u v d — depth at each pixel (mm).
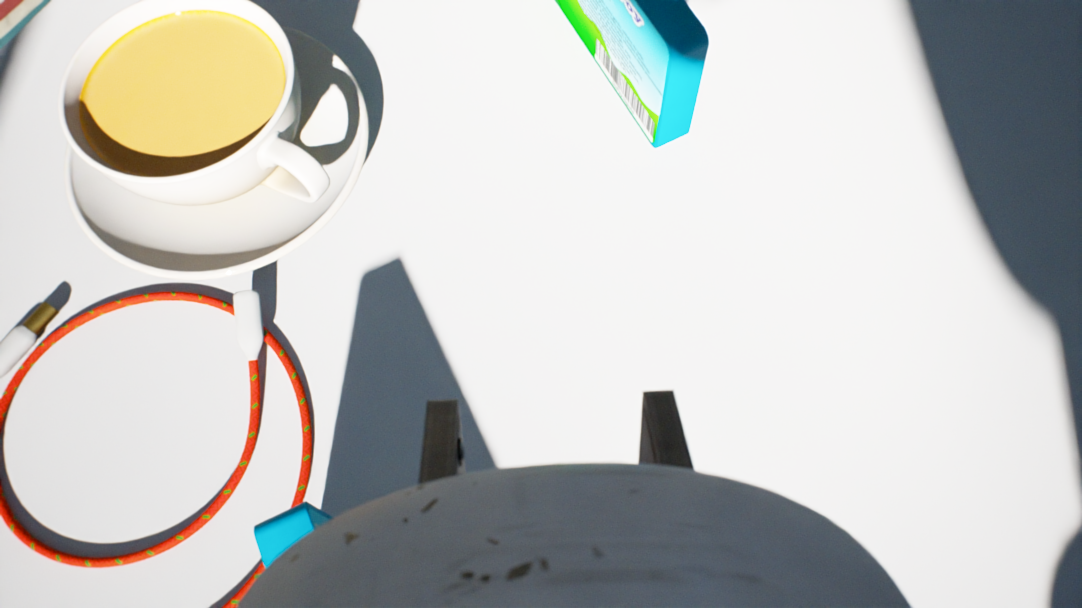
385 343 390
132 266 388
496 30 459
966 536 352
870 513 357
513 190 420
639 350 387
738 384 379
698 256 404
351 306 398
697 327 390
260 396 382
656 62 376
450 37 458
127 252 392
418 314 396
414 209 417
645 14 365
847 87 440
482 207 417
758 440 369
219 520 361
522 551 72
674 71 369
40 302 402
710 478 84
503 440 372
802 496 360
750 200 416
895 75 443
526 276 402
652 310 394
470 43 456
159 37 392
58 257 411
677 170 423
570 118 436
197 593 349
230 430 376
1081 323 387
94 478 369
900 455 366
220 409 380
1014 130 428
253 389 376
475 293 399
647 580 69
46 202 423
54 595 350
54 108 445
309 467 366
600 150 428
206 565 354
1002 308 391
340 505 362
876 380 379
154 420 378
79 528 360
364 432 374
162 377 386
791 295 396
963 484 360
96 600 349
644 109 415
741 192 417
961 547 351
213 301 395
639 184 420
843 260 402
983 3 460
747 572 72
